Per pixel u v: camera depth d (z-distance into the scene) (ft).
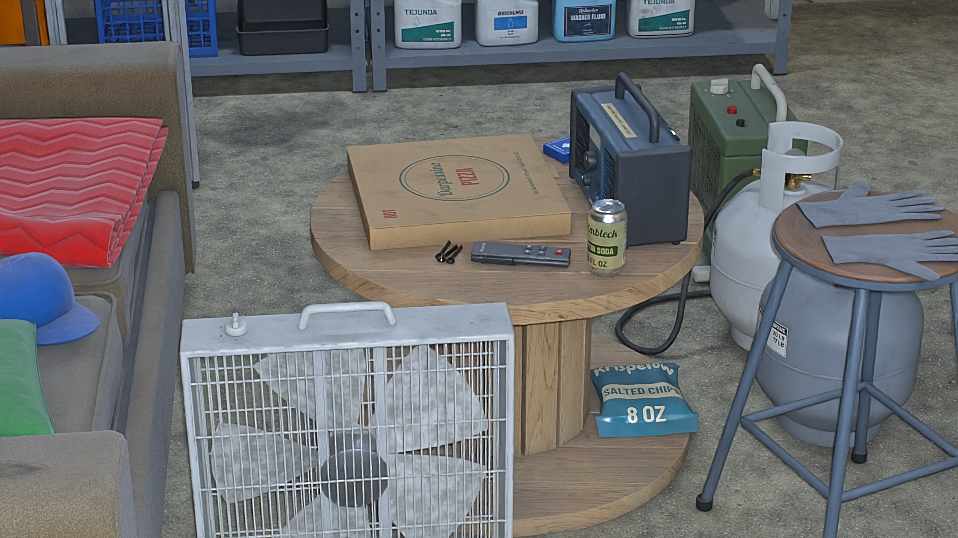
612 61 16.830
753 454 10.659
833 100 15.904
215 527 9.993
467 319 8.683
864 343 10.002
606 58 16.224
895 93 16.056
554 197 10.049
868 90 16.126
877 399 10.026
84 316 9.119
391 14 17.071
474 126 15.368
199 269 12.902
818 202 9.284
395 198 10.042
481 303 8.838
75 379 8.716
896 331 10.248
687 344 11.879
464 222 9.788
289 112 15.674
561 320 9.280
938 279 8.588
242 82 16.348
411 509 9.240
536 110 15.702
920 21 17.860
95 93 11.473
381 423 8.763
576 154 10.489
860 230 9.019
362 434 8.935
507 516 9.070
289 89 16.184
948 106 15.765
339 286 12.654
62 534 6.990
